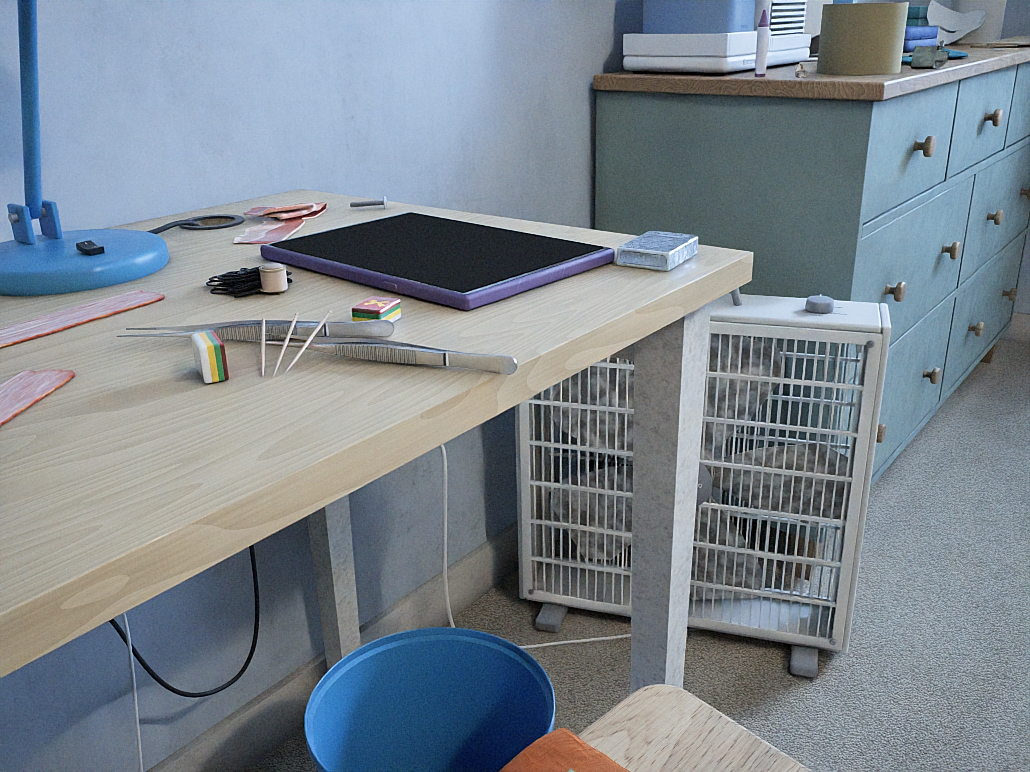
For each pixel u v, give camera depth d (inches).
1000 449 83.00
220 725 48.00
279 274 27.54
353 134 47.00
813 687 54.80
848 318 49.80
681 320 30.58
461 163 53.86
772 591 55.86
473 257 29.31
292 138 44.10
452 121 52.52
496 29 53.79
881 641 58.58
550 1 57.13
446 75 51.36
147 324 25.35
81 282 28.46
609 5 62.11
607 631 60.14
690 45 57.84
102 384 21.28
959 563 66.45
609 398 56.30
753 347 52.50
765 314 50.76
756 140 56.23
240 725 48.74
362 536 53.94
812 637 56.10
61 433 18.82
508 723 41.48
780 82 53.81
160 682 39.59
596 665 57.07
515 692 40.66
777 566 66.62
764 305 52.26
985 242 82.81
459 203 54.46
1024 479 77.76
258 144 42.67
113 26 36.28
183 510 15.78
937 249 69.87
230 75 40.78
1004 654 57.16
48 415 19.69
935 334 75.18
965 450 82.97
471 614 62.15
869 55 55.20
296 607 50.93
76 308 26.59
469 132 53.83
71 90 35.53
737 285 30.73
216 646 47.03
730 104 56.53
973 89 68.25
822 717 52.50
